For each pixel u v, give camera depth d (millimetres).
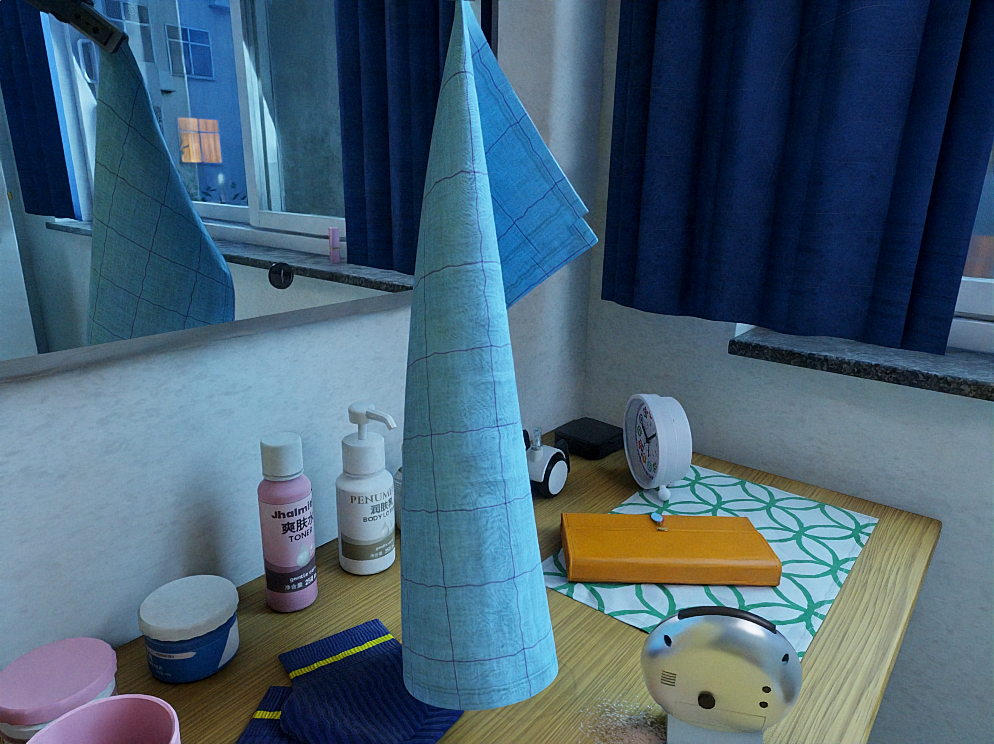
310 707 459
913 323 668
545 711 482
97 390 495
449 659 404
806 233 698
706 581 622
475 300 382
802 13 683
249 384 590
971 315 838
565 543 668
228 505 598
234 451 592
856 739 467
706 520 695
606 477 843
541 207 426
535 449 765
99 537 517
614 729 469
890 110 648
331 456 679
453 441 393
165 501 552
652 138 770
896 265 667
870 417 810
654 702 493
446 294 386
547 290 921
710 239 766
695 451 959
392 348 715
